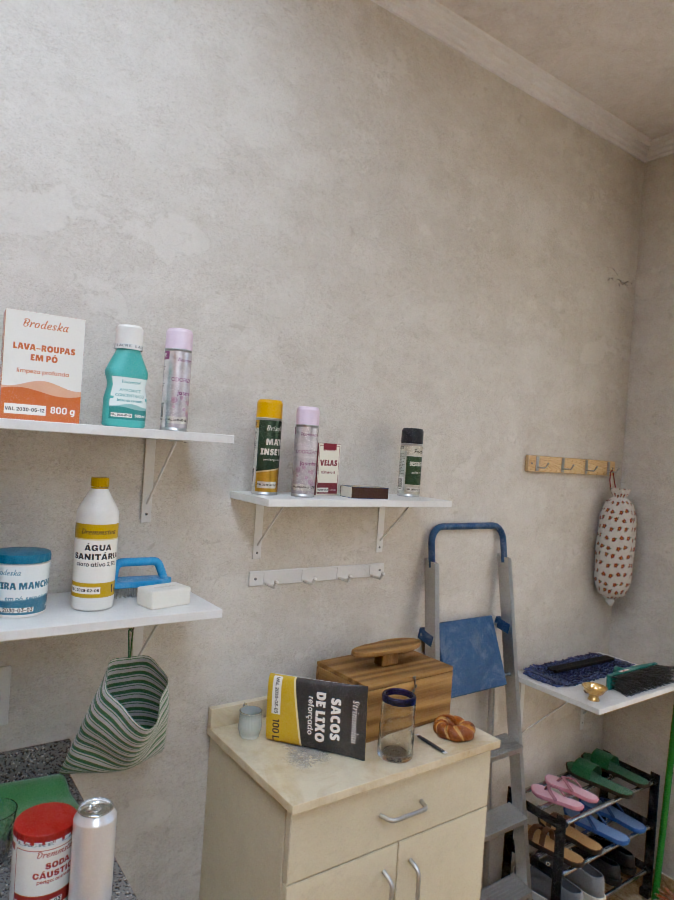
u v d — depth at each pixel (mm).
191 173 1535
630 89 2261
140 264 1475
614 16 1900
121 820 1513
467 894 1650
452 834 1606
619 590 2502
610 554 2500
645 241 2654
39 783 1320
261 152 1641
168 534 1546
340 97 1774
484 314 2153
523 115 2219
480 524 2163
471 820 1645
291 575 1747
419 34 1928
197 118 1537
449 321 2060
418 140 1946
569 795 2291
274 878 1354
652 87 2240
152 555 1525
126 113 1440
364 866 1441
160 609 1325
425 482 2033
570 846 2597
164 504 1536
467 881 1648
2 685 1341
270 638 1727
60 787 1328
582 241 2451
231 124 1589
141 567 1511
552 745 2496
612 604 2546
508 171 2188
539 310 2321
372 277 1869
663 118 2433
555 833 2118
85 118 1391
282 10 1656
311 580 1786
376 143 1854
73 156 1380
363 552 1900
